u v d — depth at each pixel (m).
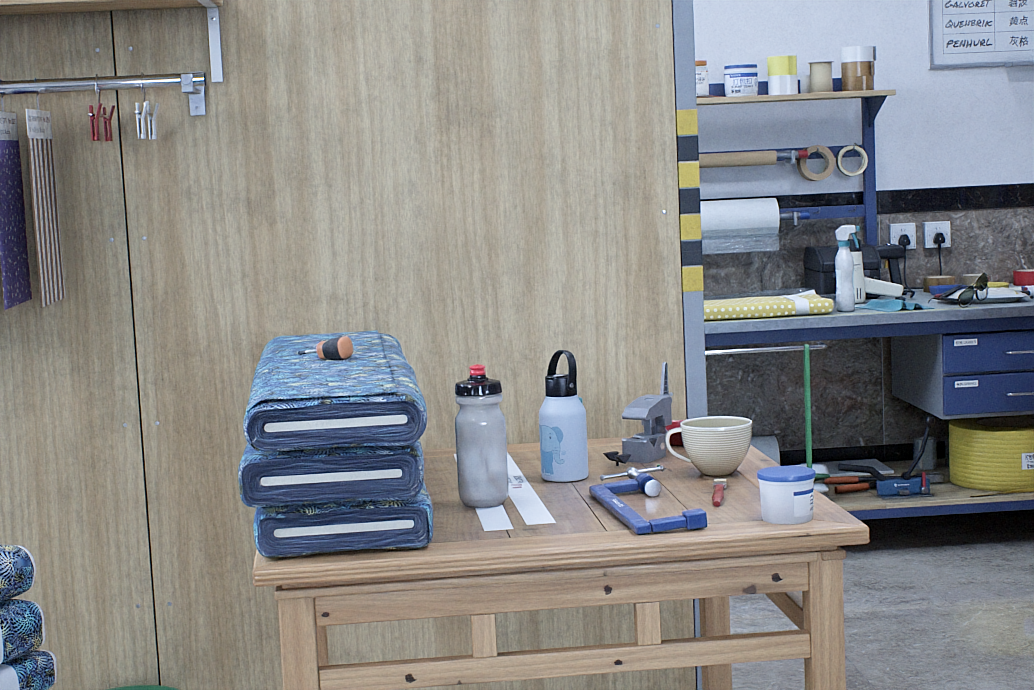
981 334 5.252
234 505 3.333
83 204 3.251
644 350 3.354
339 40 3.249
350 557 2.236
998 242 5.942
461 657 2.283
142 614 3.344
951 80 5.889
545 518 2.412
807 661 2.345
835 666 2.324
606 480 2.666
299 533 2.246
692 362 3.363
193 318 3.288
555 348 3.342
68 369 3.283
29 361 3.276
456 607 2.264
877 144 5.896
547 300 3.331
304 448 2.196
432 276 3.310
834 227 5.897
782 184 5.889
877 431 5.987
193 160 3.255
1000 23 5.872
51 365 3.280
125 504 3.319
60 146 3.236
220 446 3.319
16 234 3.149
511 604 2.271
